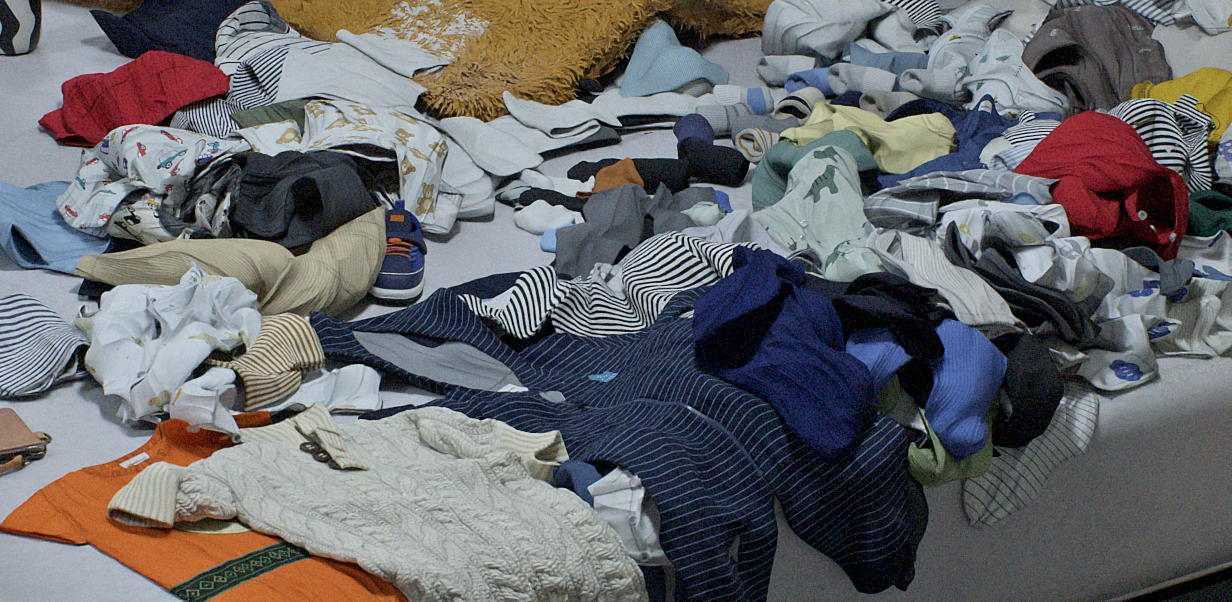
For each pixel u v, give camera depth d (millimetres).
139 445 3324
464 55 4220
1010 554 3490
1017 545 3492
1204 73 3970
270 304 3530
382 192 3830
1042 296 3495
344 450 3291
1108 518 3553
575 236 3660
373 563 3077
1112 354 3548
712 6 4369
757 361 3317
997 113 4122
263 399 3365
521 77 4175
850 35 4277
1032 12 4275
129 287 3520
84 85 4022
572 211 3865
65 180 3922
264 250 3585
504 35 4225
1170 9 4176
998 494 3433
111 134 3803
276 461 3261
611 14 4208
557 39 4212
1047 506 3496
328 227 3638
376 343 3545
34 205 3784
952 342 3371
